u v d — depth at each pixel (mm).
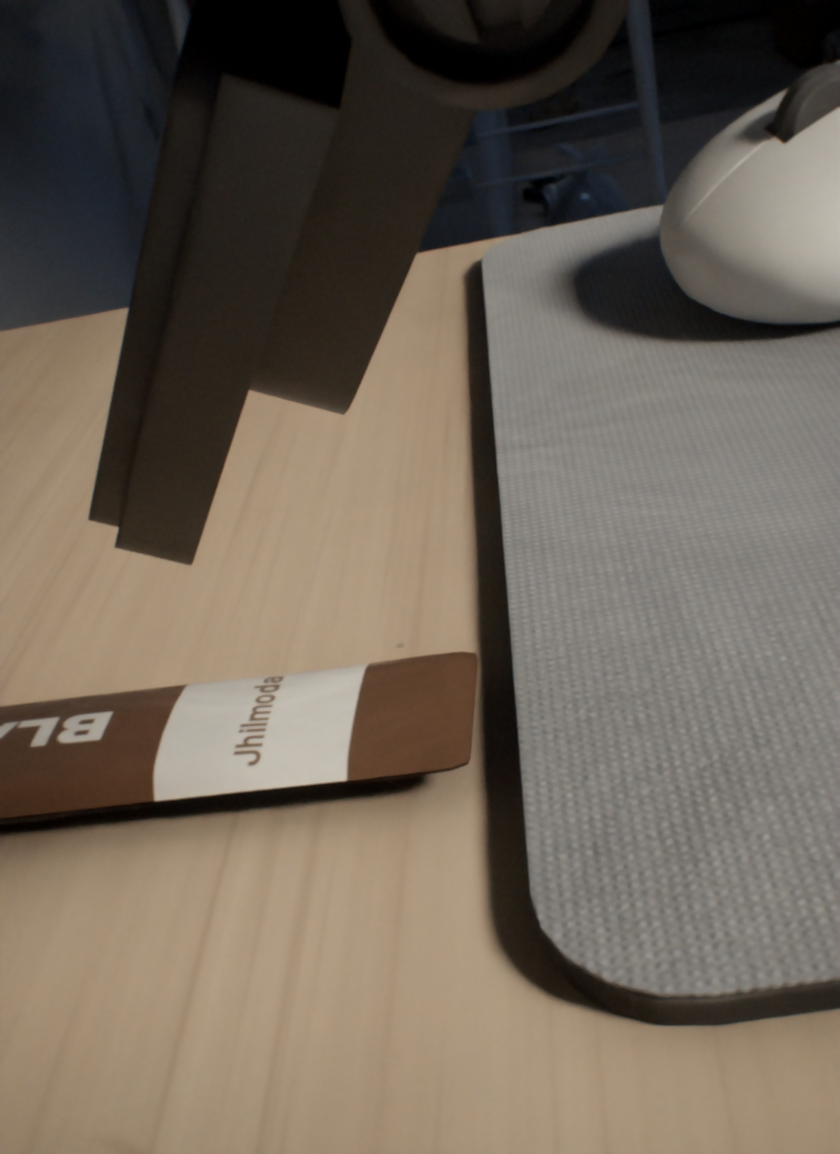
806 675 138
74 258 1300
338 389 83
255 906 131
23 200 1199
